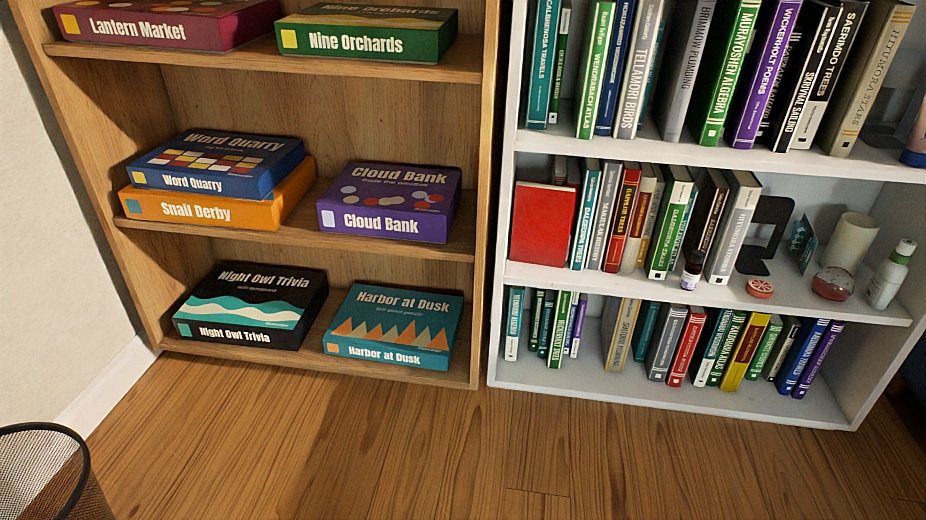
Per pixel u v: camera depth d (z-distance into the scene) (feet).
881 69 2.623
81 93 3.281
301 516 3.351
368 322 4.233
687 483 3.607
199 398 4.106
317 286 4.496
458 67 2.794
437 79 2.769
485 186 3.029
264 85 3.891
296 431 3.877
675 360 3.848
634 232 3.378
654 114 3.306
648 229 3.462
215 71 3.885
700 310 3.638
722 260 3.379
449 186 3.646
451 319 4.288
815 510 3.469
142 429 3.859
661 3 2.624
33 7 2.918
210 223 3.546
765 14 2.680
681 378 3.926
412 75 2.776
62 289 3.513
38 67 3.020
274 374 4.328
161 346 4.233
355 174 3.774
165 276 4.233
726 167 2.873
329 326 4.183
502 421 3.996
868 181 3.643
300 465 3.649
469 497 3.485
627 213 3.297
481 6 3.383
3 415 3.190
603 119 3.006
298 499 3.445
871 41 2.628
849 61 2.800
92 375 3.840
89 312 3.754
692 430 3.970
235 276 4.584
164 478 3.544
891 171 2.758
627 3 2.665
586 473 3.651
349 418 3.985
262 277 4.581
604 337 4.254
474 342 3.716
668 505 3.473
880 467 3.747
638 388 3.962
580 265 3.548
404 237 3.459
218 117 4.090
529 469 3.666
